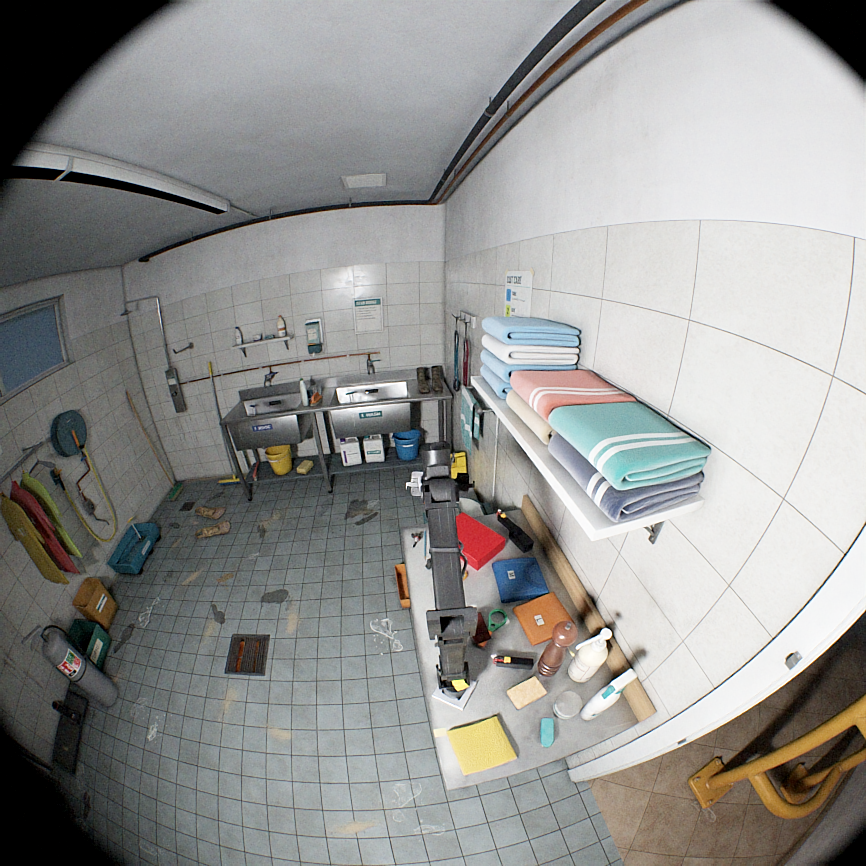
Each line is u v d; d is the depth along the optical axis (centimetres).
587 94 49.0
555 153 73.8
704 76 19.5
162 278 187.3
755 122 18.0
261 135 72.5
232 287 220.5
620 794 87.2
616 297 68.3
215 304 222.1
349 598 194.5
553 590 106.3
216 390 261.7
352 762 104.5
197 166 74.6
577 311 86.0
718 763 82.8
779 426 34.3
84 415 141.9
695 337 48.5
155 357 220.9
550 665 74.5
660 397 60.6
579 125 58.2
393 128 94.4
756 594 37.9
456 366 240.4
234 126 57.7
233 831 51.6
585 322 83.3
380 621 181.7
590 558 94.1
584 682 75.7
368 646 165.6
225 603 173.2
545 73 47.1
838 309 20.5
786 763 64.2
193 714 100.1
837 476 24.7
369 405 259.4
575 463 53.7
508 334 82.1
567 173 71.9
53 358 101.9
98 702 69.8
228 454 282.8
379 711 131.5
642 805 78.8
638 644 69.8
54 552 80.1
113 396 181.0
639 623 70.1
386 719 128.0
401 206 228.0
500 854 67.4
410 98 70.2
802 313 26.5
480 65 50.7
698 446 47.2
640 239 55.1
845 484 23.3
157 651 124.1
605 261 68.7
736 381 41.4
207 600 171.4
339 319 267.1
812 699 89.9
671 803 75.0
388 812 84.2
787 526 33.2
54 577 76.0
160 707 93.6
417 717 130.7
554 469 59.3
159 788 50.7
